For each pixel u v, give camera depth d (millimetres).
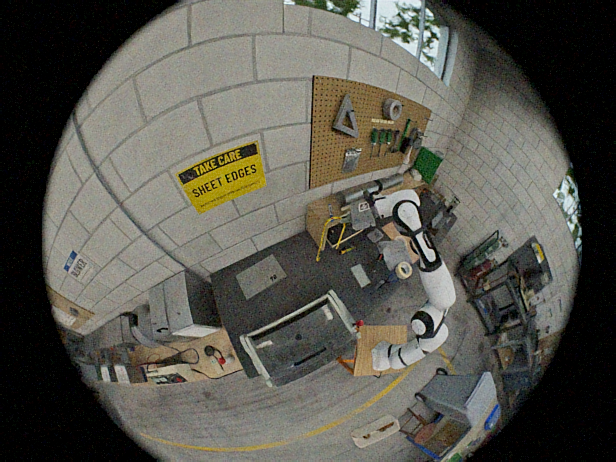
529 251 583
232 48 170
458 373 883
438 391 680
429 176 1147
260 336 724
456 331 1282
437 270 376
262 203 770
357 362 775
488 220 1300
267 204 796
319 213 886
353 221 604
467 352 1035
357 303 854
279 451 486
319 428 756
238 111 373
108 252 296
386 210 544
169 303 573
